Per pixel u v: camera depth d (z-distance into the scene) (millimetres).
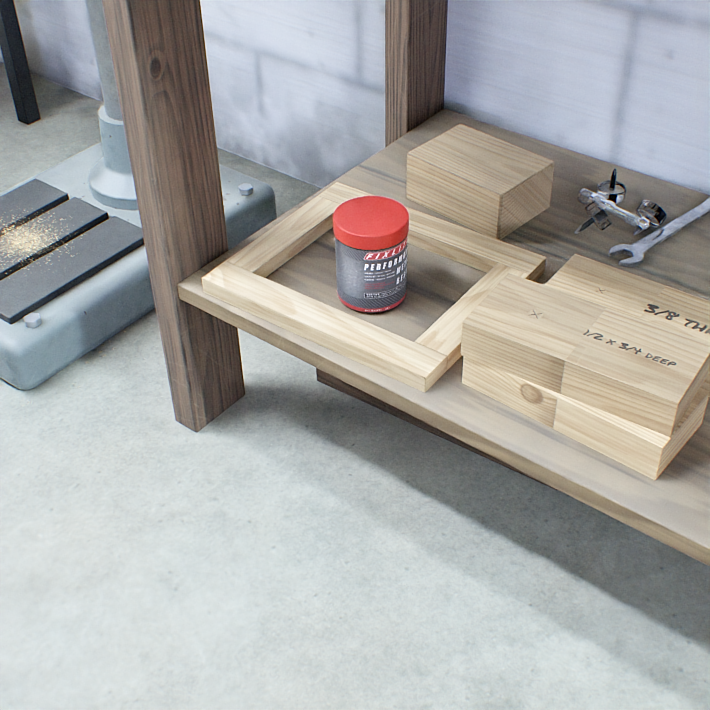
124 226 1430
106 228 1427
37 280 1333
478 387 963
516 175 1153
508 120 1383
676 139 1243
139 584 1071
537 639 1012
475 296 1048
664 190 1239
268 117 1677
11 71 1814
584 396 889
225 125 1754
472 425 930
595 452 901
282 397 1292
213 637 1020
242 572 1081
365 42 1468
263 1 1551
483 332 916
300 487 1173
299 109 1622
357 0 1438
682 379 859
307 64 1561
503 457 916
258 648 1009
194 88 1018
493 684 975
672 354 884
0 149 1804
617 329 911
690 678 976
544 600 1048
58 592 1065
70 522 1138
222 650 1008
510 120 1381
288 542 1112
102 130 1461
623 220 1177
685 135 1233
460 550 1100
